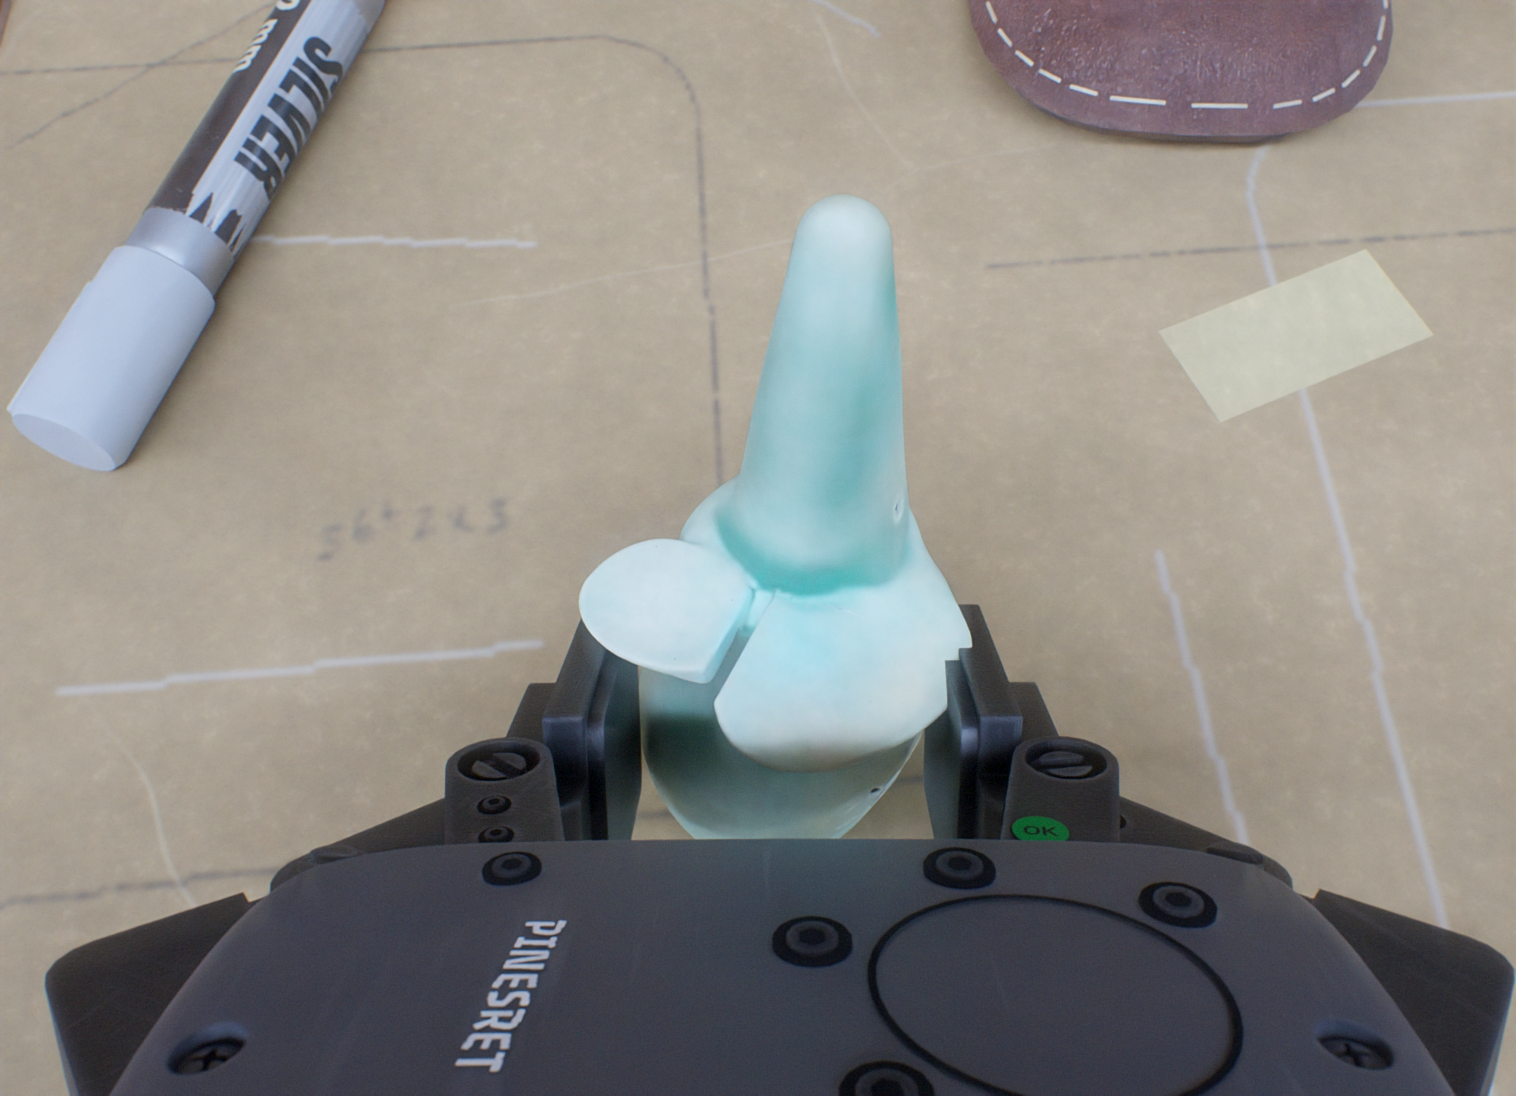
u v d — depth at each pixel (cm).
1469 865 22.3
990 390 26.7
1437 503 25.3
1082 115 27.8
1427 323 27.1
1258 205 28.5
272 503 25.9
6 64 31.2
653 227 28.7
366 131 30.0
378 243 28.6
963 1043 9.1
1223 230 28.3
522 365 27.2
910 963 10.1
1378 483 25.5
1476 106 29.6
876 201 28.8
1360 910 13.7
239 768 23.6
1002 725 15.7
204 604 25.0
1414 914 22.0
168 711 24.1
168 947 13.1
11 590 25.2
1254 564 24.9
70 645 24.7
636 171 29.4
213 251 27.0
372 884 11.5
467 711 23.9
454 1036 9.3
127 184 29.5
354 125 30.1
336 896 11.4
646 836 22.9
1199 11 27.1
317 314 27.9
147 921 22.4
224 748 23.7
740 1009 9.5
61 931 22.4
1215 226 28.3
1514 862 22.4
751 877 11.4
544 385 27.0
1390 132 29.3
